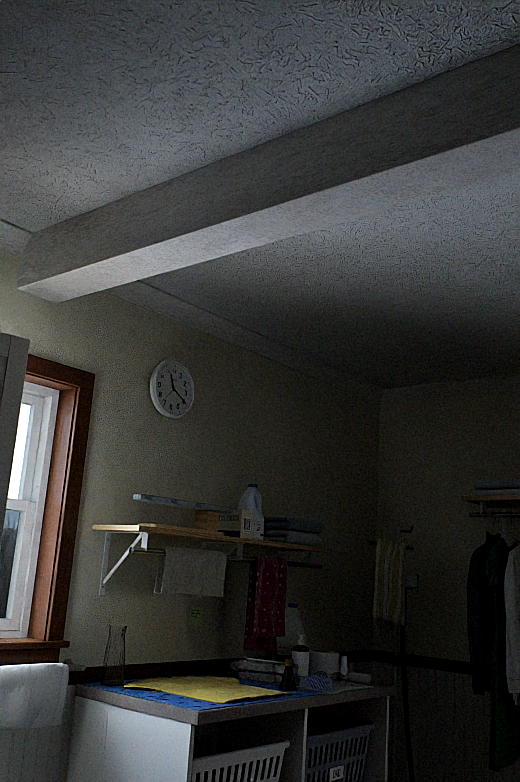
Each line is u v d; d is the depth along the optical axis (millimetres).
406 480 4340
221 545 3361
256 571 3234
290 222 2030
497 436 4056
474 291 2941
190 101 1869
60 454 2797
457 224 2408
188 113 1918
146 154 2122
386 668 4160
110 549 2881
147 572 3013
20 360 2311
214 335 3451
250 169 2036
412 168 1727
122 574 2914
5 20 1630
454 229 2443
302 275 2898
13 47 1715
